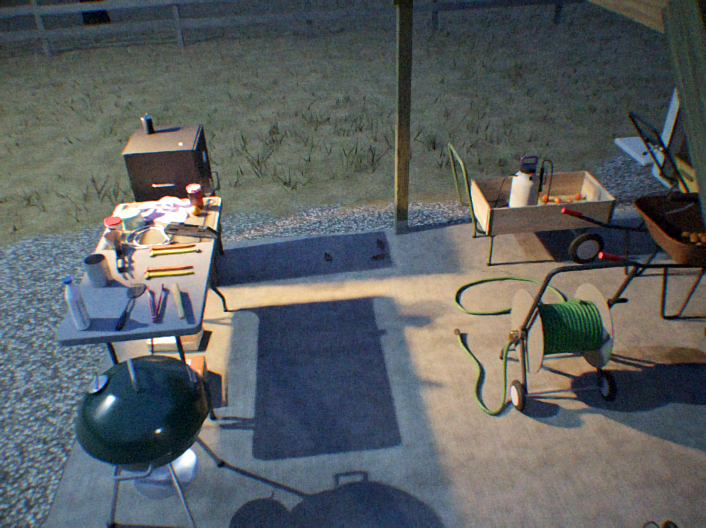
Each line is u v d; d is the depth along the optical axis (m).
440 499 2.632
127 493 2.699
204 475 2.769
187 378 2.173
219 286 4.023
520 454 2.821
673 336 3.486
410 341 3.509
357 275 4.089
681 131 4.818
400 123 4.040
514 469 2.752
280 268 4.185
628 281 2.689
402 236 4.502
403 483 2.705
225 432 2.977
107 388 2.083
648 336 3.491
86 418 2.043
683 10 0.935
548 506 2.590
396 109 4.023
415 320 3.669
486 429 2.950
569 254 4.076
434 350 3.439
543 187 4.320
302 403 3.125
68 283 2.411
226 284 4.040
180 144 3.525
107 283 2.783
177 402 2.078
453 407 3.075
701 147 0.919
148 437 1.999
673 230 3.784
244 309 3.806
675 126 4.890
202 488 2.711
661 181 5.113
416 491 2.669
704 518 2.524
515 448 2.850
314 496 2.661
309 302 3.849
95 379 2.115
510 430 2.941
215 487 2.714
